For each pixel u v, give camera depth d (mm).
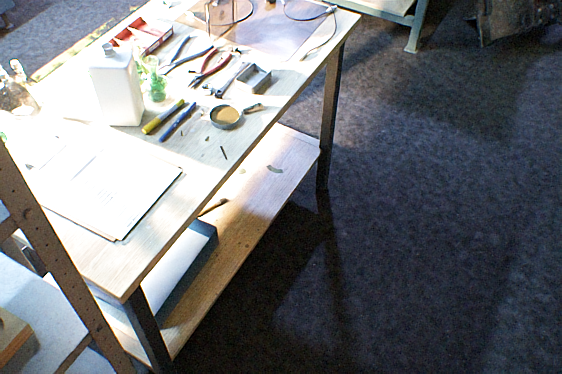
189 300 1541
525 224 2013
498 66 2654
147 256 1002
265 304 1801
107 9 3026
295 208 2071
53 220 1060
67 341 892
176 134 1219
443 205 2075
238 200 1784
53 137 1195
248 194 1801
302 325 1750
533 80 2579
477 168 2203
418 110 2442
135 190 1103
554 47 2756
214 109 1259
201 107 1280
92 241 1026
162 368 1342
